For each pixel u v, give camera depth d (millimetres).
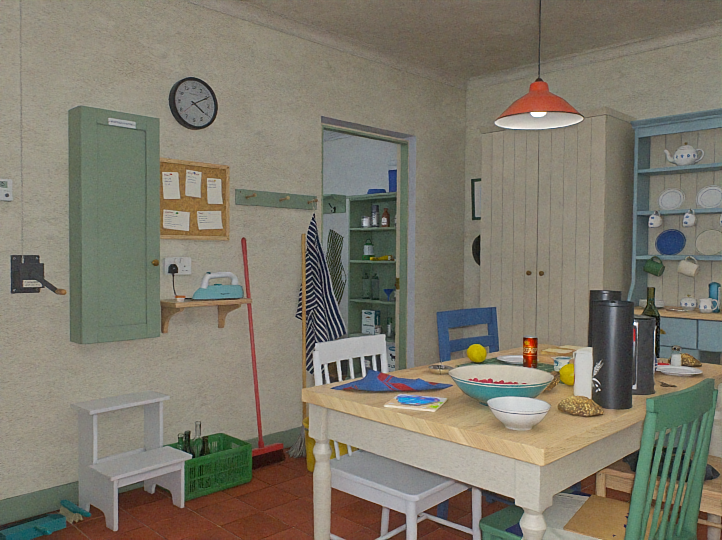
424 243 4763
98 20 2995
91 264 2853
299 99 3871
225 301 3254
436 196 4851
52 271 2879
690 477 1646
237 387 3608
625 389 1759
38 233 2832
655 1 3440
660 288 4018
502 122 2304
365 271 5799
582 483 3294
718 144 3767
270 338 3764
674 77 3954
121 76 3081
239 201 3557
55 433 2907
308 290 3835
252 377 3680
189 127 3314
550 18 3698
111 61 3044
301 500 3041
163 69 3235
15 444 2788
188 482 3027
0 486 2750
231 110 3529
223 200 3492
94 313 2868
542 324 4128
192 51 3349
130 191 2981
